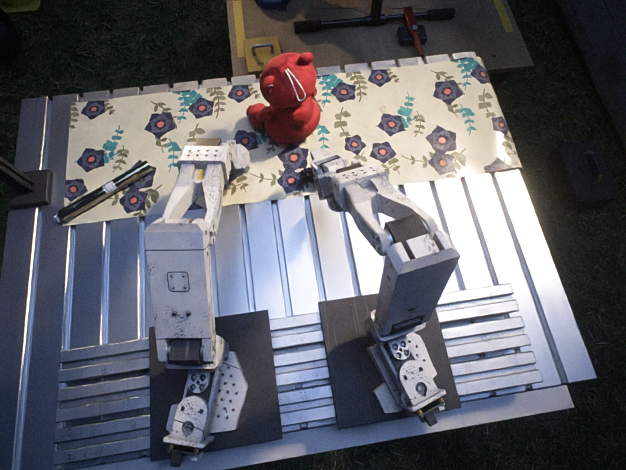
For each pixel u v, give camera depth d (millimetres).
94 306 570
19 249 597
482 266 602
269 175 648
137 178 630
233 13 1078
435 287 332
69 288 586
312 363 517
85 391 493
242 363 503
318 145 669
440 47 1051
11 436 510
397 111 697
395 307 342
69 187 633
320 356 514
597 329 1297
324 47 1043
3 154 1475
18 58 1632
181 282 354
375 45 1049
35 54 1641
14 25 1692
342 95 706
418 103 704
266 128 637
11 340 551
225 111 689
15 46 1613
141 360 507
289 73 537
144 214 619
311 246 609
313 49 1040
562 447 1174
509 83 1640
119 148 659
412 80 721
